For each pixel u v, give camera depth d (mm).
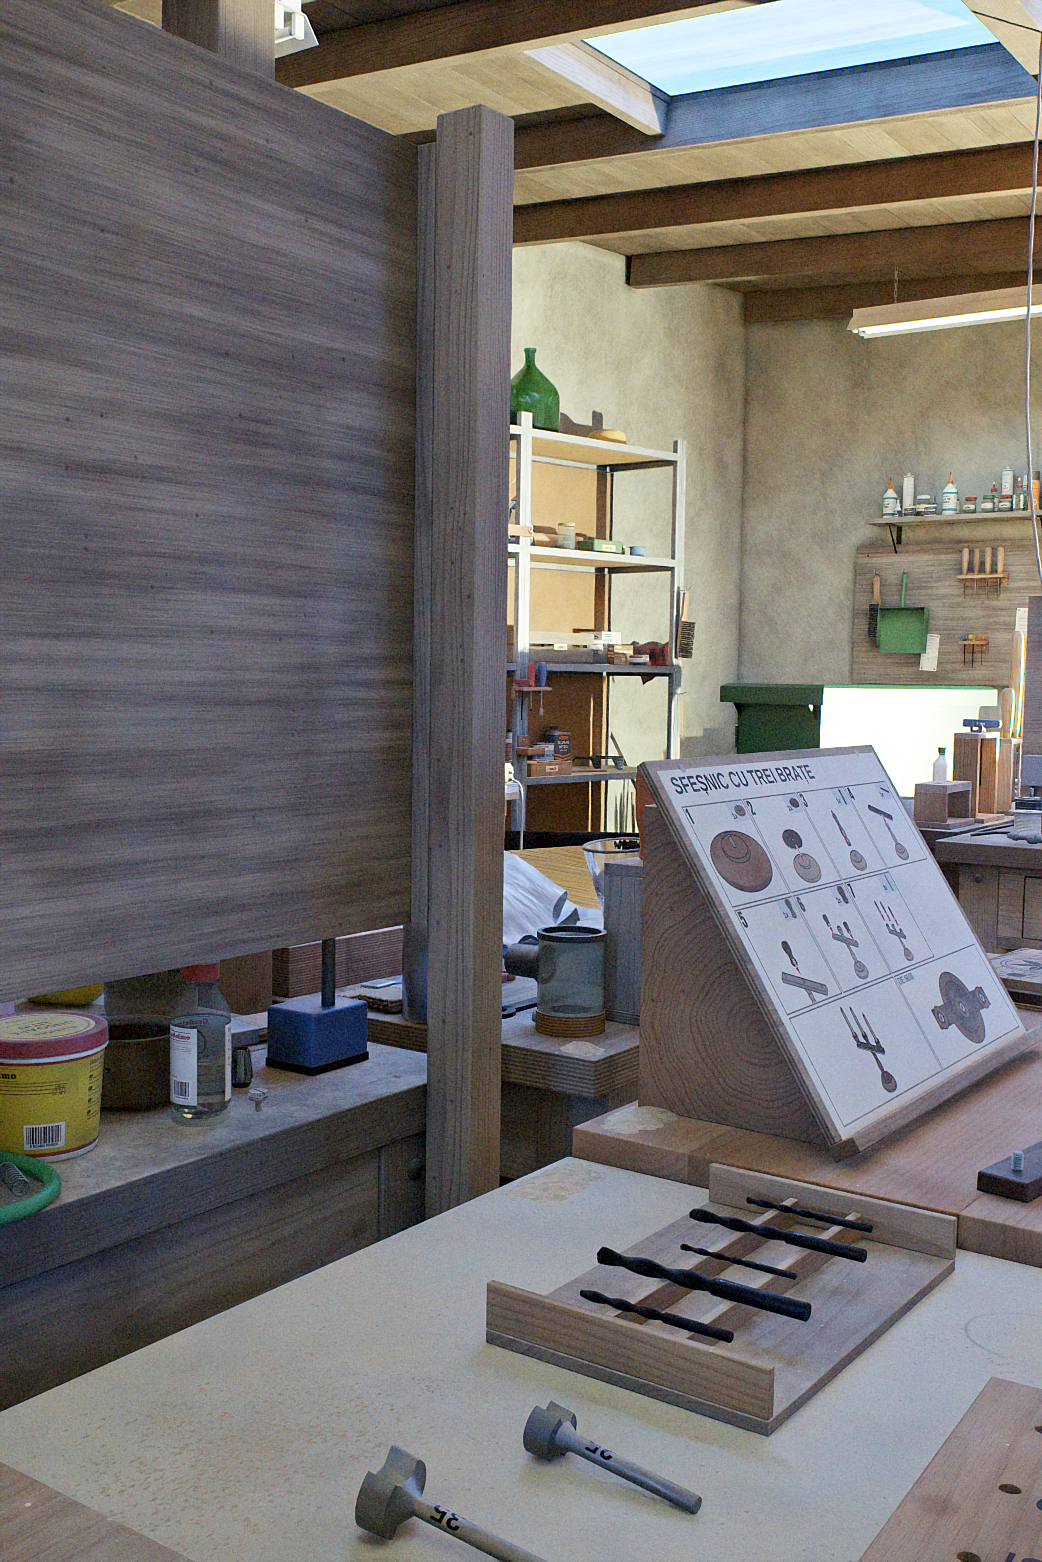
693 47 4485
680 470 6642
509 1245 971
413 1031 1484
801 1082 1083
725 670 7676
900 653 7206
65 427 941
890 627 7206
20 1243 929
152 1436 723
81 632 960
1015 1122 1188
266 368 1077
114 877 992
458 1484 685
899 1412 758
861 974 1229
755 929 1139
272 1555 628
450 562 1198
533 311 6585
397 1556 628
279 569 1099
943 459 7067
